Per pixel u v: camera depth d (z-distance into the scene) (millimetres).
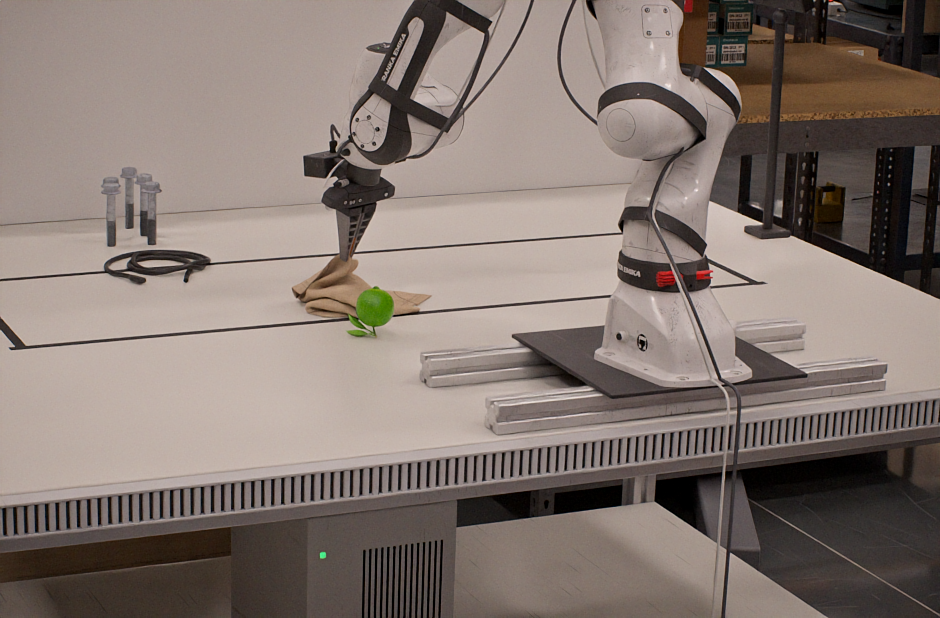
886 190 6390
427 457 2757
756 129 4813
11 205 3827
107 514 2598
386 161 3160
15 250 3663
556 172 4249
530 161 4221
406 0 4032
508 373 3061
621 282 3009
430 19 3074
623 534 4283
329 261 3391
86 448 2732
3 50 3750
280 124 3994
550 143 4228
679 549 4215
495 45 4128
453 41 4092
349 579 3489
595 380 2921
